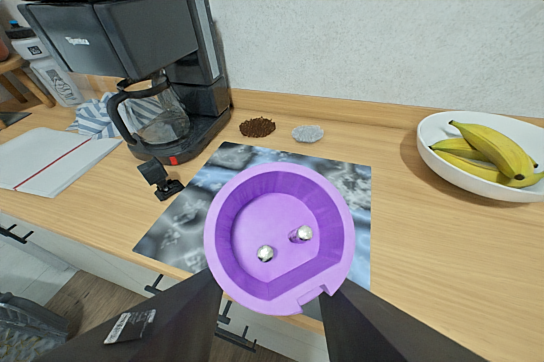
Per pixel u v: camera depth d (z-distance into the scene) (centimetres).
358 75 50.6
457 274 29.2
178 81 50.2
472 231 33.7
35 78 76.8
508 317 25.5
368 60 47.9
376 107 53.1
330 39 47.4
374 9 41.7
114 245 34.6
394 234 33.9
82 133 57.8
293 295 5.9
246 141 53.8
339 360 7.3
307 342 46.4
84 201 41.7
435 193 39.4
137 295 113.6
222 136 55.9
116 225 37.4
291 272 8.3
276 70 56.0
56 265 119.5
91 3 26.8
